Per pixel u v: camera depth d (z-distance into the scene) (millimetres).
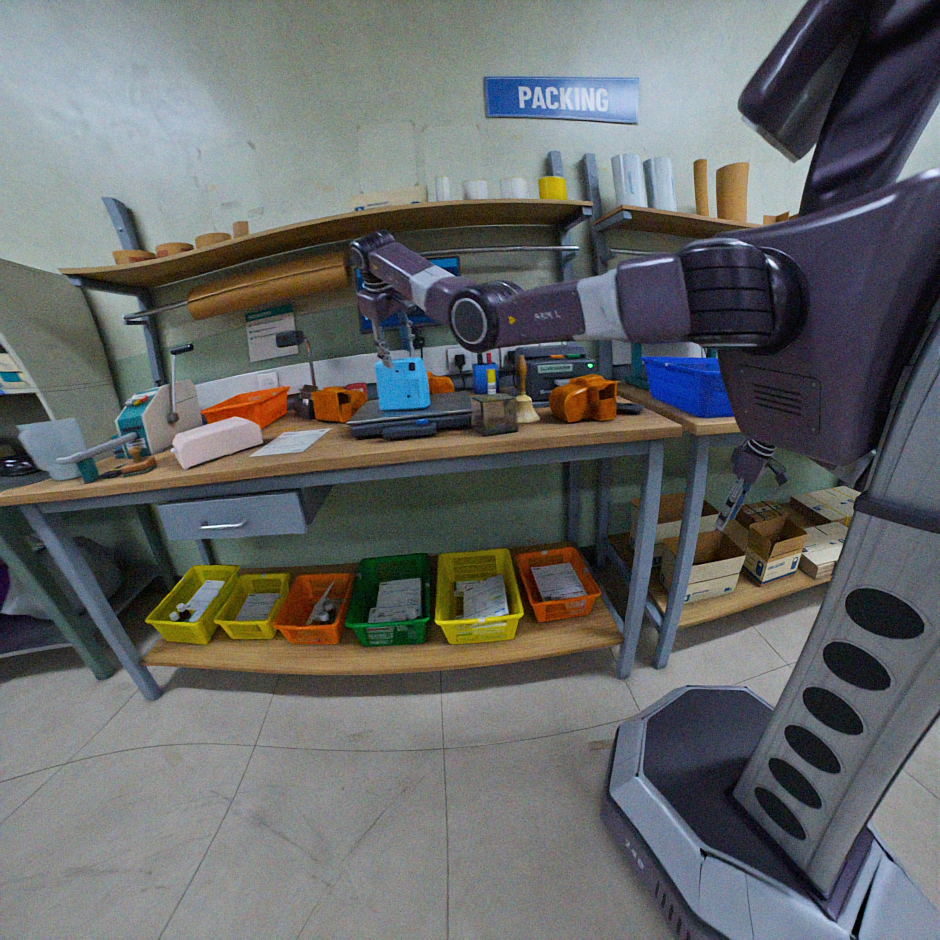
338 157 1208
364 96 1134
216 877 710
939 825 735
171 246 1060
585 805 805
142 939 666
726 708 763
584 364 1137
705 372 875
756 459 708
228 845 751
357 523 1726
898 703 357
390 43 1087
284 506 894
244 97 1103
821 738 427
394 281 651
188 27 1048
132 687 1173
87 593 947
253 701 1164
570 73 1158
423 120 1186
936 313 302
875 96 328
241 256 1196
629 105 1201
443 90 1150
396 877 685
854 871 508
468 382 1534
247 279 1157
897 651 346
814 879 487
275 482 892
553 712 1126
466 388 1541
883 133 327
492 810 820
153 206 1186
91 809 851
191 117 1110
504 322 516
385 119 1171
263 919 654
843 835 437
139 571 1617
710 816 563
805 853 486
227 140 1140
